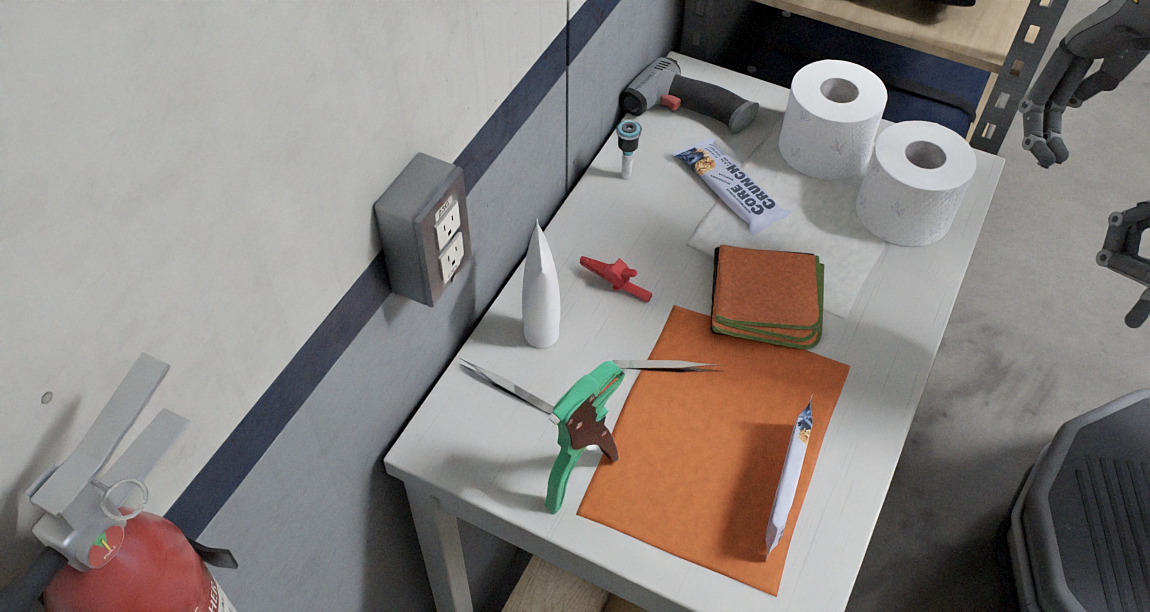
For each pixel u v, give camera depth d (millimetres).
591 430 925
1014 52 1229
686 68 1396
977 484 1969
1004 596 1793
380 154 819
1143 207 919
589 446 1038
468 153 969
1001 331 2190
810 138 1227
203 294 675
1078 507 1653
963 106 1576
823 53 1652
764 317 1121
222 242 673
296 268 768
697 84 1321
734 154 1295
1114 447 1720
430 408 1065
